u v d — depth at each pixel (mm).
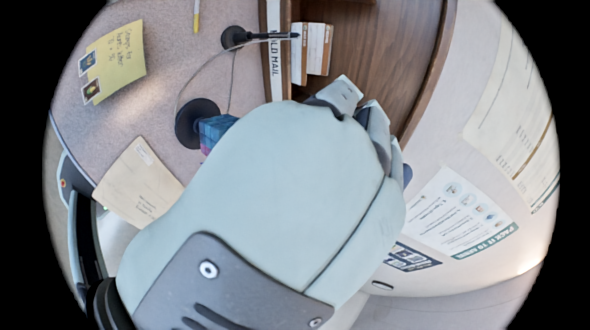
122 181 150
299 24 210
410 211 541
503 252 238
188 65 182
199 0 105
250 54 277
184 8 100
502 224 232
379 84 316
